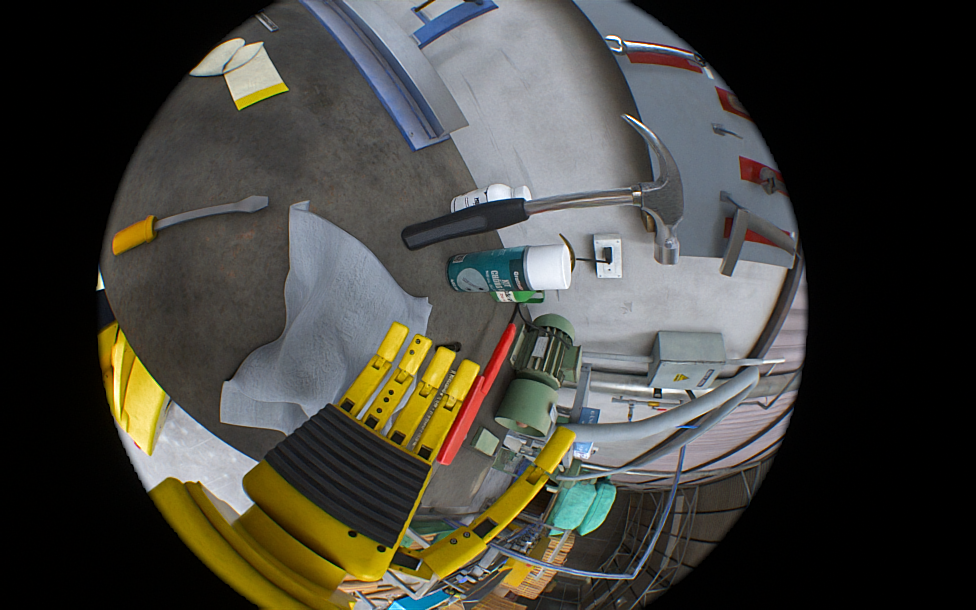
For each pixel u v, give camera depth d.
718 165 0.103
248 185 0.131
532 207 0.178
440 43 0.236
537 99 0.293
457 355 0.395
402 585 0.543
